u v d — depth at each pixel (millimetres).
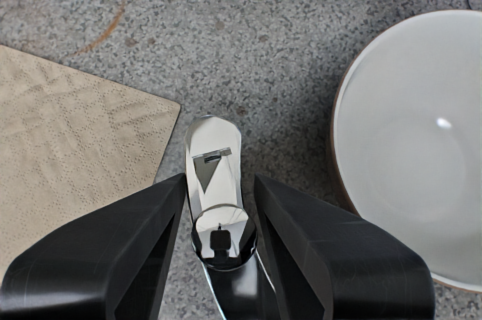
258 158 258
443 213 247
